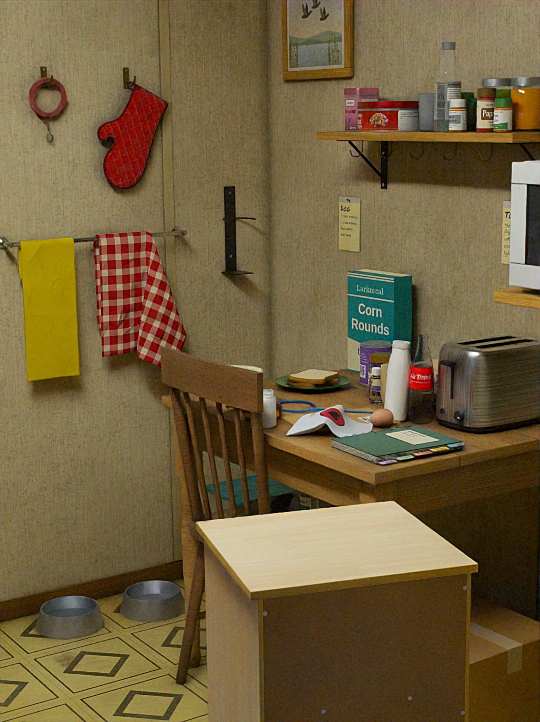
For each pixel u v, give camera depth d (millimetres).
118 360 3843
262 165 4023
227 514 3282
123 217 3778
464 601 1709
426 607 1693
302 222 3917
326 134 3426
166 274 3883
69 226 3686
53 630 3628
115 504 3914
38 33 3545
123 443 3897
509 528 3294
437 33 3305
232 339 4060
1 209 3563
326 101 3742
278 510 3310
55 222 3660
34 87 3526
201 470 3145
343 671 1674
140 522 3974
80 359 3771
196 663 3420
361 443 2730
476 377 2847
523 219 2573
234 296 4040
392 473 2599
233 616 1750
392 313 3425
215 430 3172
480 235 3257
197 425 3247
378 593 1668
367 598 1665
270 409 2940
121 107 3720
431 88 3349
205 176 3913
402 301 3434
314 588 1640
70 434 3791
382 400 3164
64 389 3757
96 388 3816
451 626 1710
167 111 3799
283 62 3868
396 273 3481
